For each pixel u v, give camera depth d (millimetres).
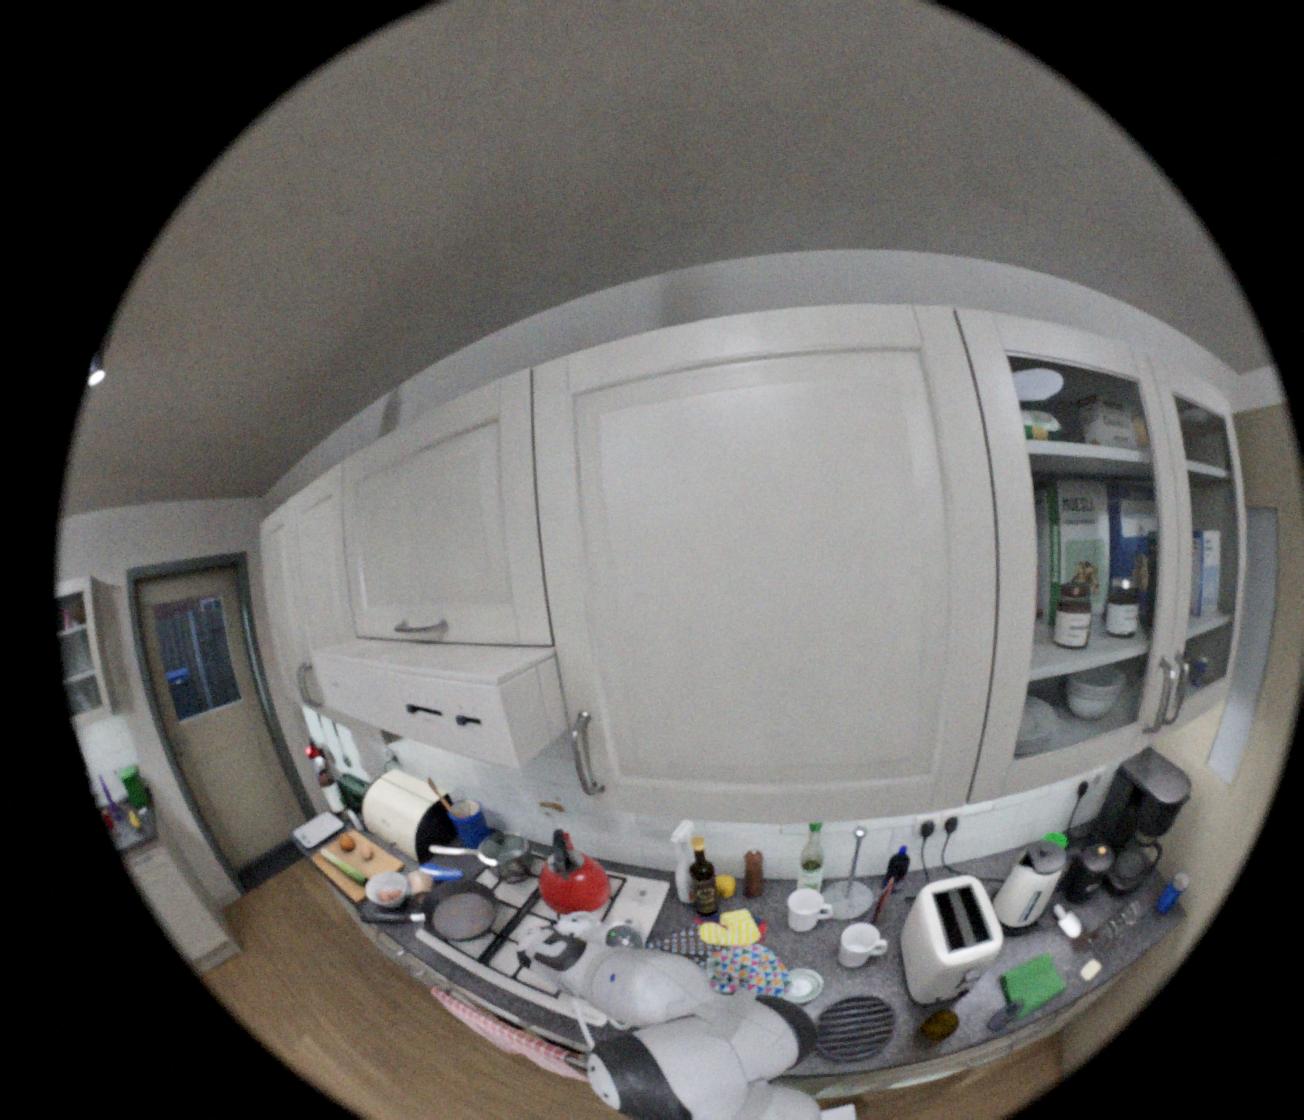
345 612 709
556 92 209
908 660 426
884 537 418
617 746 549
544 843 1087
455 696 447
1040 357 322
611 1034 405
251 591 1467
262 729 1518
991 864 673
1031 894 418
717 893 841
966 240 503
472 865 932
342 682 547
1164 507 269
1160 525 280
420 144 217
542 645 565
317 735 1571
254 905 643
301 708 1605
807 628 454
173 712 752
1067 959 227
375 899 629
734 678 484
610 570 510
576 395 498
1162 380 225
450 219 427
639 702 522
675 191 487
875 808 453
